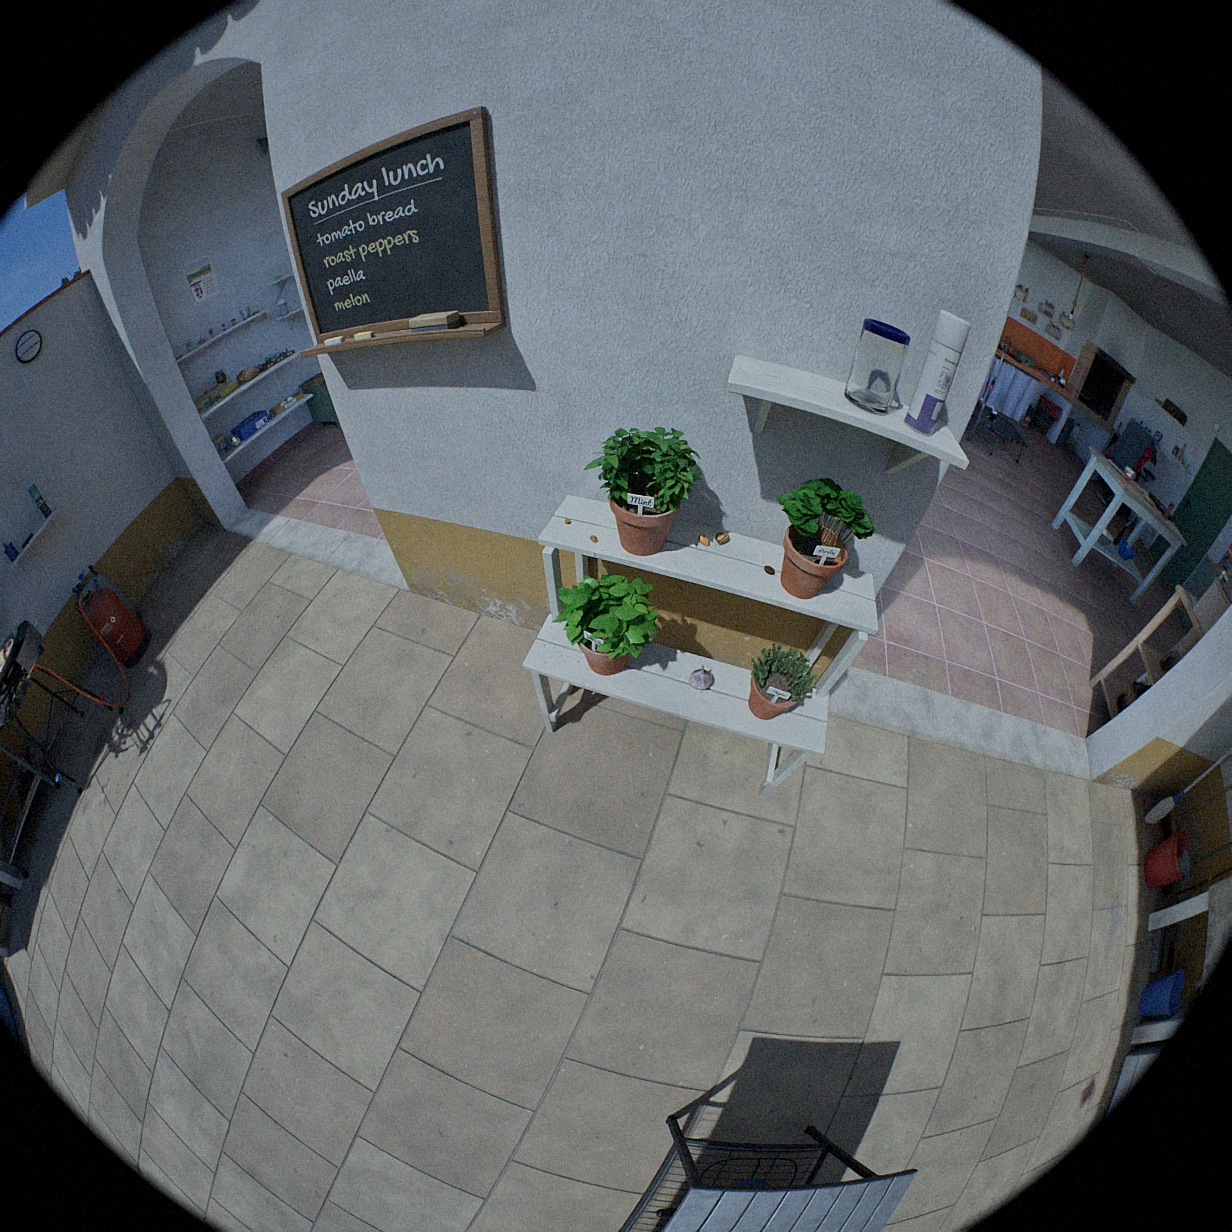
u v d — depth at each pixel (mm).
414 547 1575
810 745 946
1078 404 2974
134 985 585
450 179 522
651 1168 510
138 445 1605
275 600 1853
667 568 923
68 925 581
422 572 1692
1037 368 3475
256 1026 689
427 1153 511
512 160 484
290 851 1129
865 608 845
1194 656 490
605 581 989
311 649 1667
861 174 331
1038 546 2077
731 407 784
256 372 2112
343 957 928
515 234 618
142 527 1829
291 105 312
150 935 769
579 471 1054
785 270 530
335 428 3066
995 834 1036
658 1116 643
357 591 1865
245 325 2029
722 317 646
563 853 1188
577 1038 826
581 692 1533
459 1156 521
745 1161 487
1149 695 759
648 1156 544
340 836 1185
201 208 1097
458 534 1420
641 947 1002
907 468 705
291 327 2430
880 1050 662
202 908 920
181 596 1919
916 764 1272
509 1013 872
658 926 1040
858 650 849
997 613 1696
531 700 1516
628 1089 712
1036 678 1427
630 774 1342
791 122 304
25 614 981
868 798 1223
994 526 2179
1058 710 1298
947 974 769
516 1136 595
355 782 1310
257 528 2260
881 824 1159
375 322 844
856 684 1503
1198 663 460
